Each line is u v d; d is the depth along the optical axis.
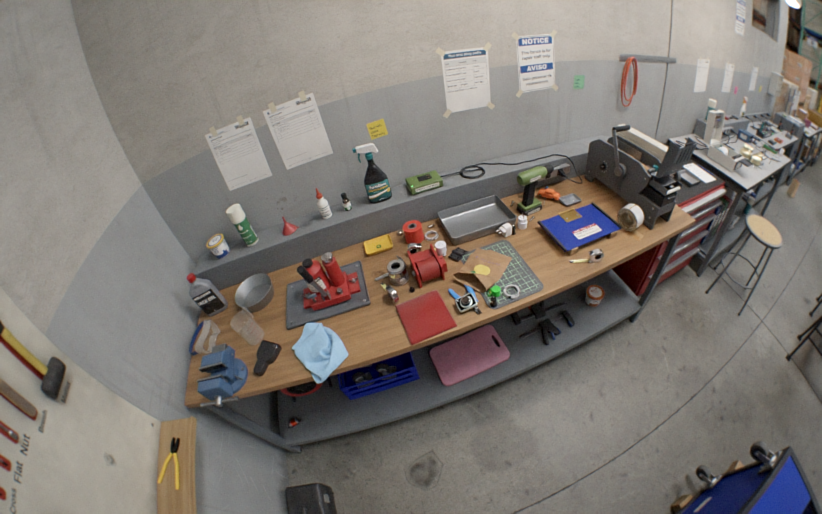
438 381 1.540
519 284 1.069
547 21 1.110
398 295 1.116
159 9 0.599
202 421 0.928
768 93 1.935
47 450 0.200
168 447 0.622
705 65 1.475
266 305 1.155
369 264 1.259
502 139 1.456
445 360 1.599
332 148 1.227
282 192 1.268
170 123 0.889
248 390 0.873
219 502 0.749
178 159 0.989
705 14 1.185
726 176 1.411
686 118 1.759
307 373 0.913
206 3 0.677
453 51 1.113
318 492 1.146
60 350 0.382
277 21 0.832
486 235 1.290
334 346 0.950
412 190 1.319
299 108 1.073
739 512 0.399
